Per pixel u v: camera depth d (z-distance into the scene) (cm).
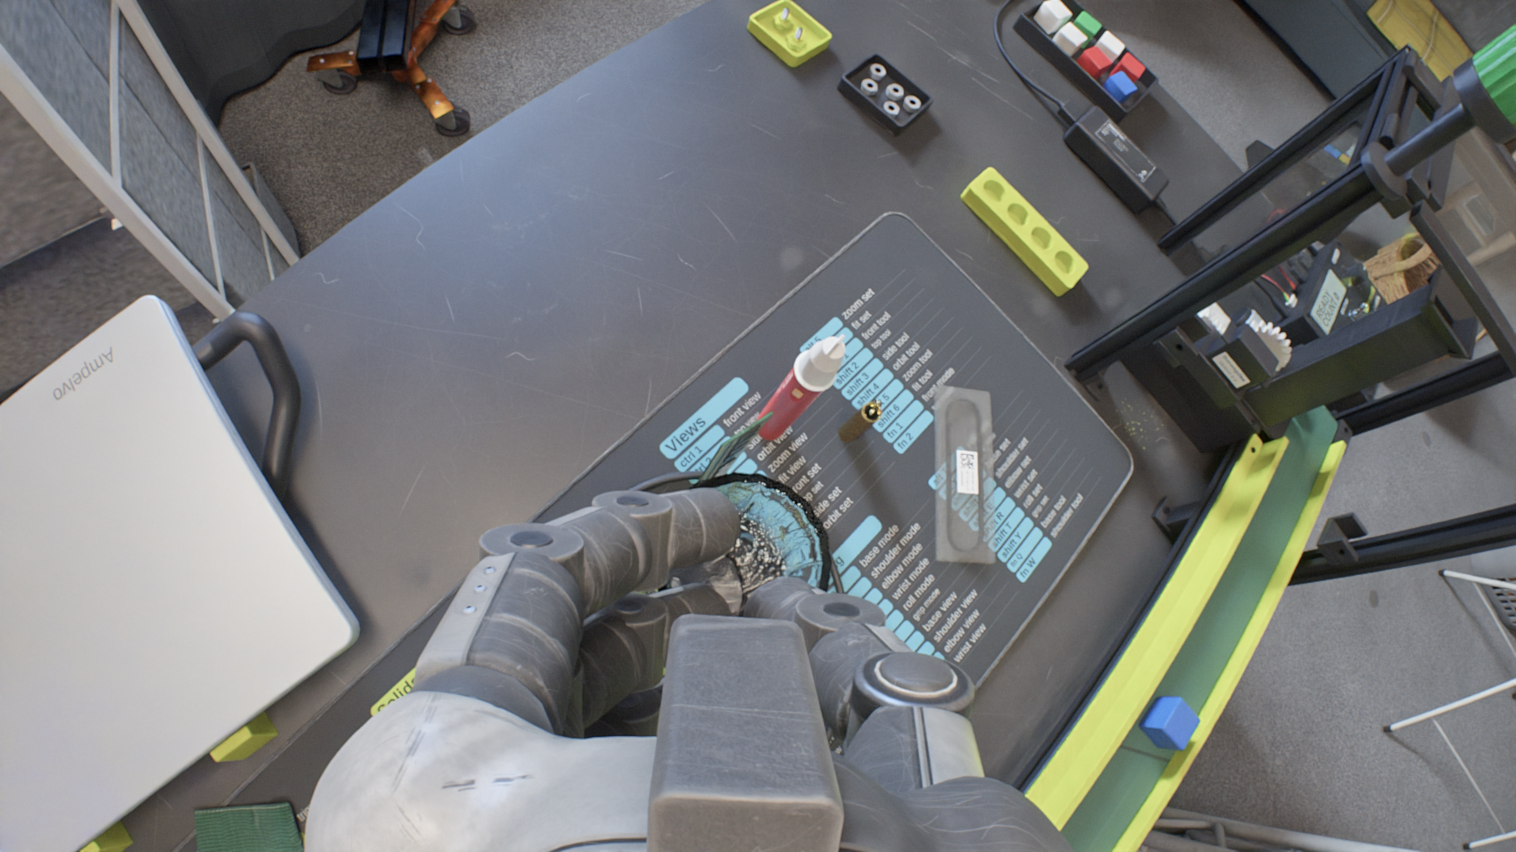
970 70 66.0
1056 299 59.8
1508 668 161.2
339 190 125.7
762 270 54.3
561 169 53.2
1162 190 63.5
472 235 50.1
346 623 36.8
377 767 7.2
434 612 42.1
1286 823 129.9
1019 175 63.1
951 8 68.4
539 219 51.6
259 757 37.0
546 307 49.8
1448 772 144.6
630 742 7.8
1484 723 152.7
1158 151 69.2
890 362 53.9
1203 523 50.0
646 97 56.8
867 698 15.9
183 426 35.1
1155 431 58.3
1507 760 151.5
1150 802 40.8
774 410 45.2
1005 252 60.0
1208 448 57.7
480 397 47.0
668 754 5.3
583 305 50.4
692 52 59.2
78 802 29.2
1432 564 162.6
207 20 104.9
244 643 34.6
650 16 153.3
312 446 43.4
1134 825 40.2
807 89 60.6
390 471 44.2
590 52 146.9
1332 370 44.5
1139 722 42.7
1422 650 153.2
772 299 53.7
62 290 52.0
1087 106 68.5
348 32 133.1
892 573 49.2
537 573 13.8
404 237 48.9
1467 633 159.7
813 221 56.5
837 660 18.2
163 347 35.2
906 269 56.7
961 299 57.0
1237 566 47.9
